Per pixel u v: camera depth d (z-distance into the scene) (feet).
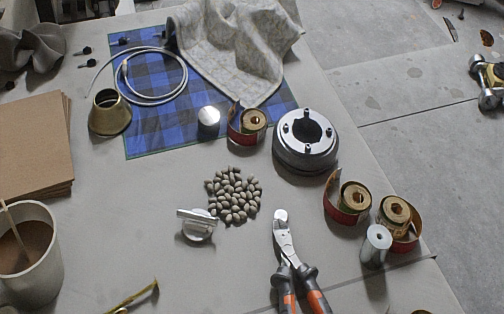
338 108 2.474
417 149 5.710
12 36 2.499
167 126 2.380
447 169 5.510
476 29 7.360
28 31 2.672
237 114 2.438
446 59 6.850
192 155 2.259
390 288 1.825
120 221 2.016
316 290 1.737
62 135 2.256
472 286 4.556
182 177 2.172
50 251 1.649
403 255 1.918
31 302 1.717
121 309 1.703
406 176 5.440
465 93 6.375
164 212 2.046
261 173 2.189
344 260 1.902
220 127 2.377
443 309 1.769
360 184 2.068
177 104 2.485
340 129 2.375
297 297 1.799
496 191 5.303
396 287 1.828
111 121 2.312
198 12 2.818
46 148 2.202
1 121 2.314
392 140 5.803
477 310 4.397
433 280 1.846
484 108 6.154
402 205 1.987
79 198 2.093
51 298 1.777
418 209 5.144
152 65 2.693
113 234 1.975
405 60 6.822
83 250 1.926
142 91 2.549
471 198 5.240
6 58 2.510
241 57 2.705
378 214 1.987
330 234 1.980
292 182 2.156
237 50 2.719
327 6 7.721
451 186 5.349
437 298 1.798
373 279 1.850
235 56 2.719
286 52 2.781
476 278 4.610
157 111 2.450
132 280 1.842
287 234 1.927
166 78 2.620
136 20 2.984
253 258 1.905
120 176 2.174
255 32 2.644
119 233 1.978
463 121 6.026
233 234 1.977
